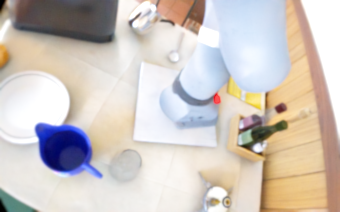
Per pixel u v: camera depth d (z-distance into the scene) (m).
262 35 0.248
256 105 0.805
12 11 0.412
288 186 0.581
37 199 0.353
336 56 0.621
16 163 0.361
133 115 0.542
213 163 0.591
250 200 0.591
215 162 0.596
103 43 0.601
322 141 0.522
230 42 0.275
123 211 0.424
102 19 0.506
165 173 0.510
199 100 0.478
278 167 0.658
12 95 0.401
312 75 0.674
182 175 0.529
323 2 0.801
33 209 0.532
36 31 0.497
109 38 0.593
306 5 0.929
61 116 0.430
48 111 0.429
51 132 0.341
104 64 0.571
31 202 0.344
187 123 0.584
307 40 0.783
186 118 0.566
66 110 0.440
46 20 0.471
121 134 0.503
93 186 0.419
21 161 0.368
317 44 0.740
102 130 0.485
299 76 0.773
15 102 0.399
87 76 0.529
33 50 0.484
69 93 0.485
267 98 0.915
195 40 0.818
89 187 0.414
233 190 0.580
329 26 0.709
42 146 0.317
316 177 0.506
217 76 0.412
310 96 0.667
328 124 0.527
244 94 0.792
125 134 0.508
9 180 0.338
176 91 0.494
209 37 0.357
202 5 1.018
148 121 0.539
